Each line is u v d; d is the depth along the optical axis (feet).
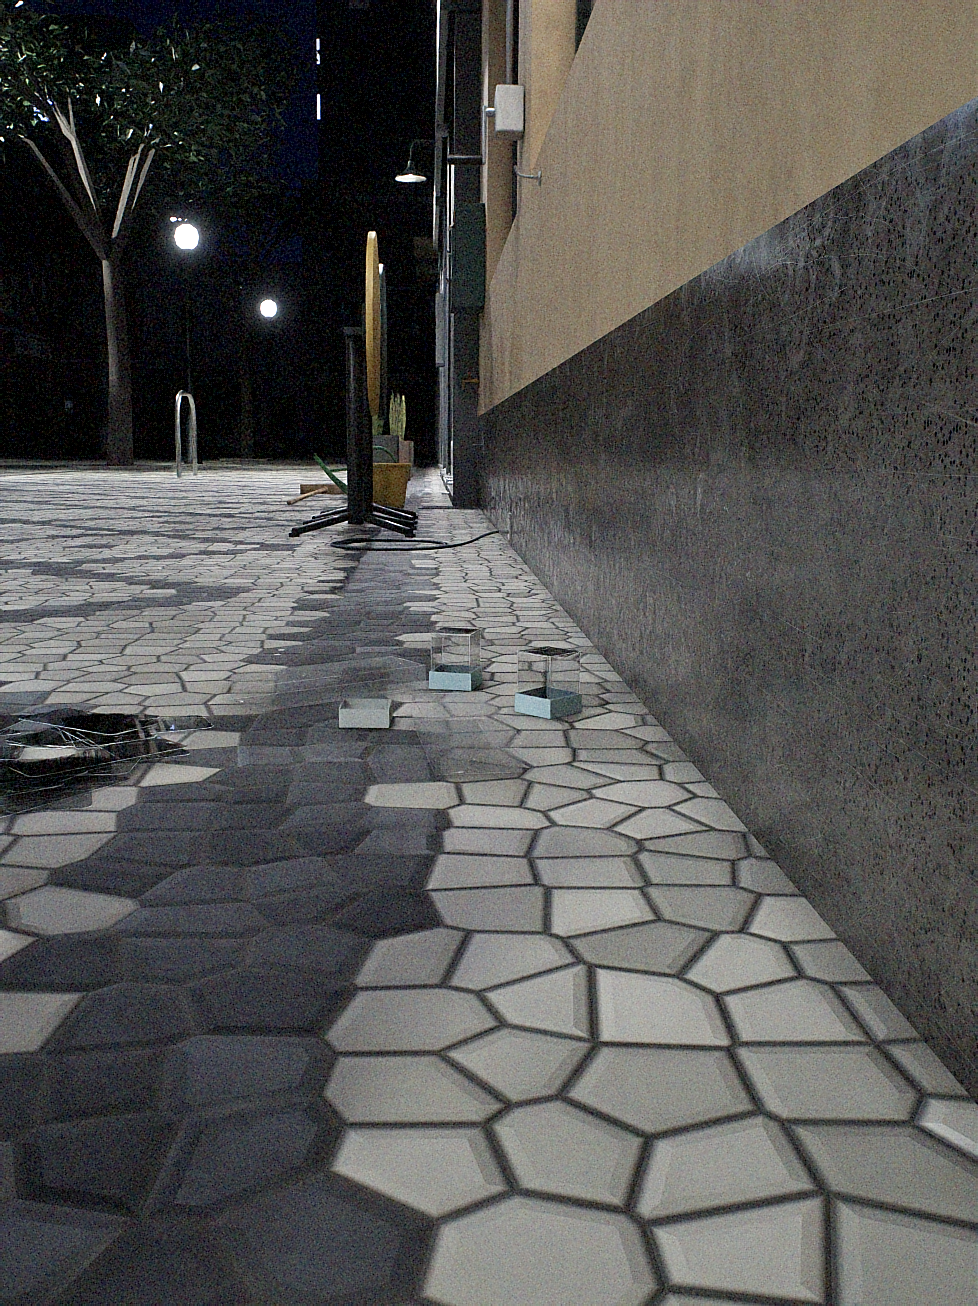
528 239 9.762
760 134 2.921
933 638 1.924
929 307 1.935
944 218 1.876
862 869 2.239
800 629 2.617
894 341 2.083
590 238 6.013
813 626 2.528
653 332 4.328
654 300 4.308
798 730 2.631
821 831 2.475
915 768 1.995
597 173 5.759
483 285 17.436
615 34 5.192
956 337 1.836
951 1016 1.852
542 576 8.569
